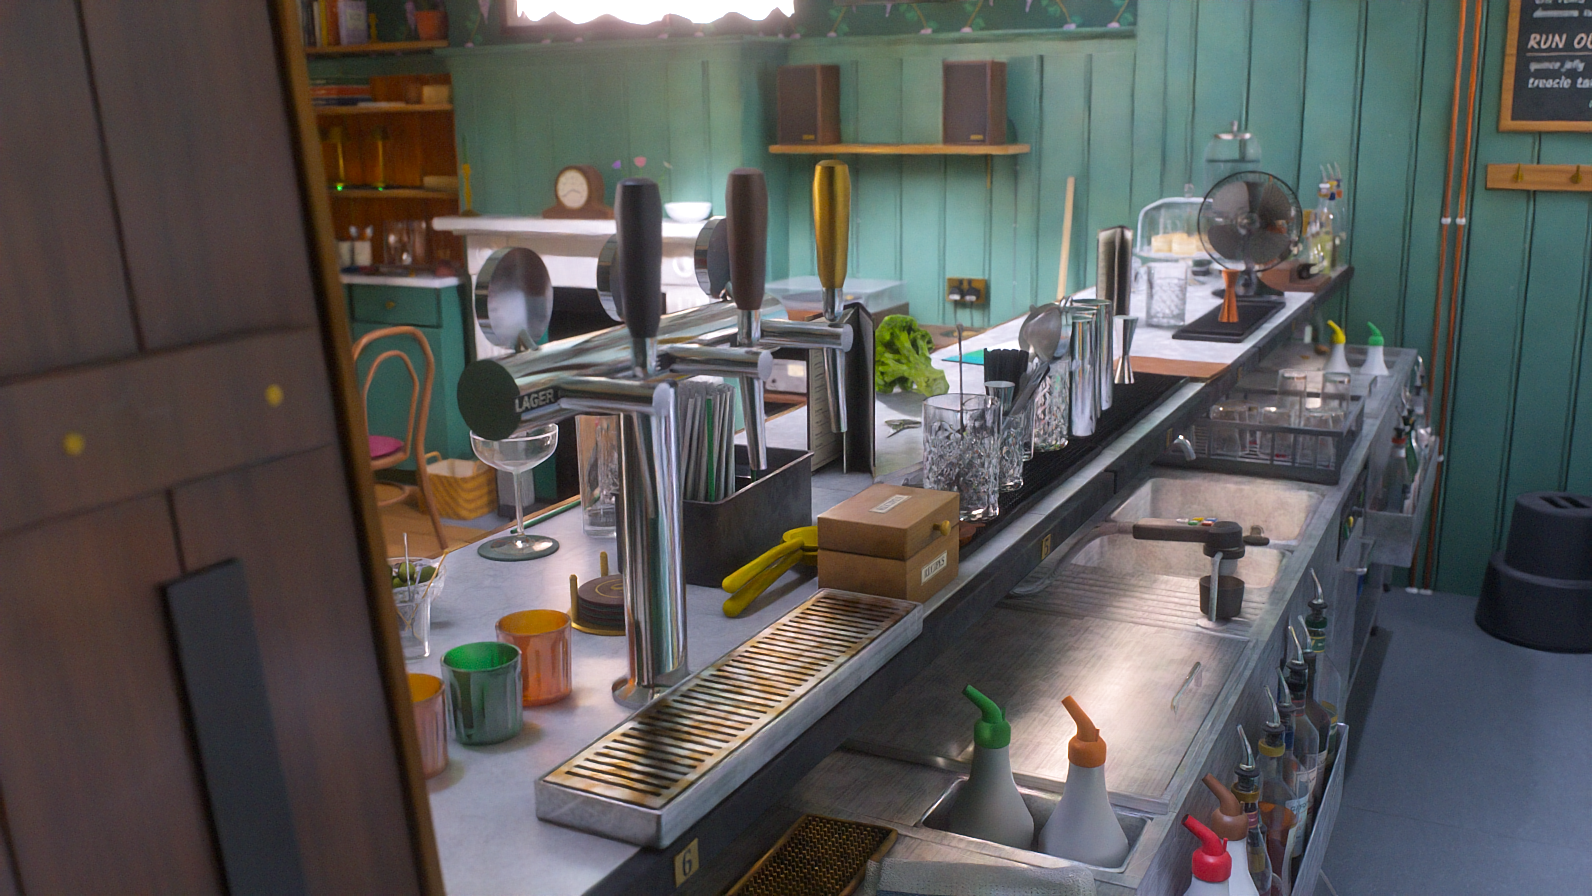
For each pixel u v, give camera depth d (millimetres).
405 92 5826
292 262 640
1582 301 4177
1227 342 3018
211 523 600
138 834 566
